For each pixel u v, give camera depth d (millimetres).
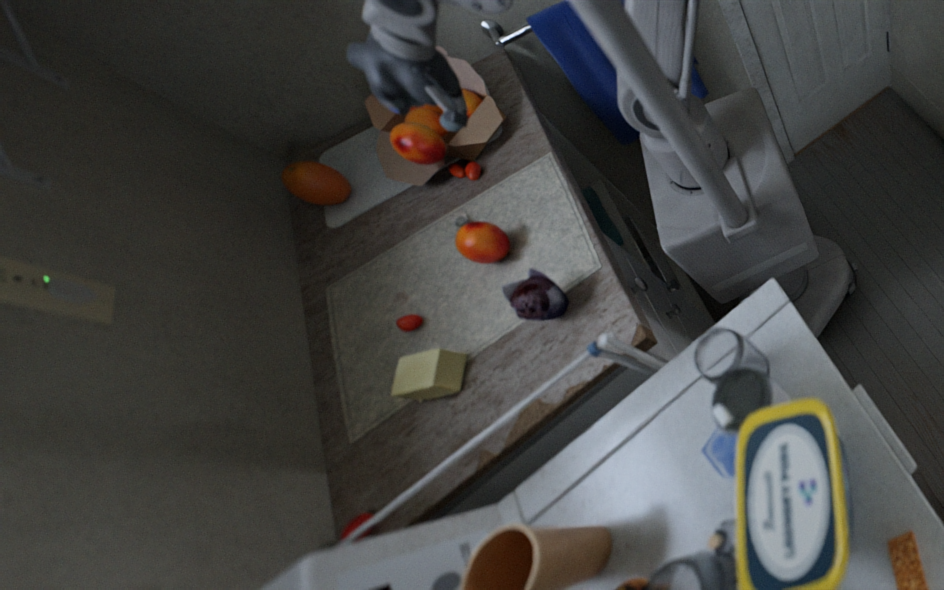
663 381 627
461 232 688
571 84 1153
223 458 517
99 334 479
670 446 588
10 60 540
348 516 584
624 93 648
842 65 1848
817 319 1378
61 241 493
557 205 800
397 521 582
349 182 825
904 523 547
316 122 858
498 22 967
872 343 1613
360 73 861
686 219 822
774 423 436
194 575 441
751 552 388
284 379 629
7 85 525
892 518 550
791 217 909
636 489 565
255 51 749
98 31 627
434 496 595
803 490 410
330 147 868
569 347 686
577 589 518
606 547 526
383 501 592
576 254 756
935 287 1709
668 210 831
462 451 493
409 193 817
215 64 726
